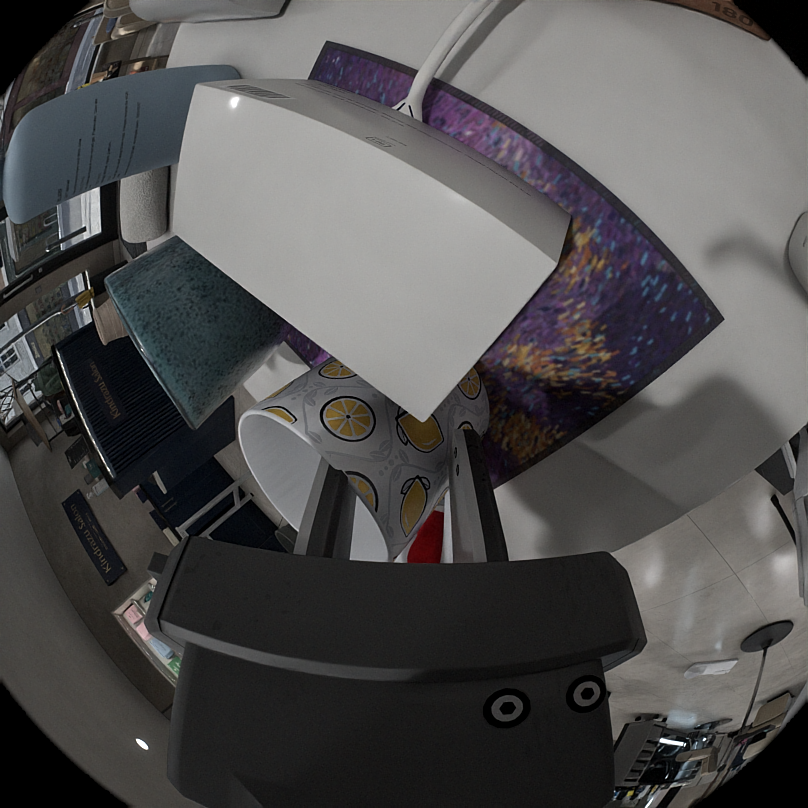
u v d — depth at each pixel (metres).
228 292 0.133
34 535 1.936
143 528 2.844
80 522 2.431
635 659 1.371
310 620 0.053
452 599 0.058
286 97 0.074
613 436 0.141
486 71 0.093
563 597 0.057
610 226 0.102
